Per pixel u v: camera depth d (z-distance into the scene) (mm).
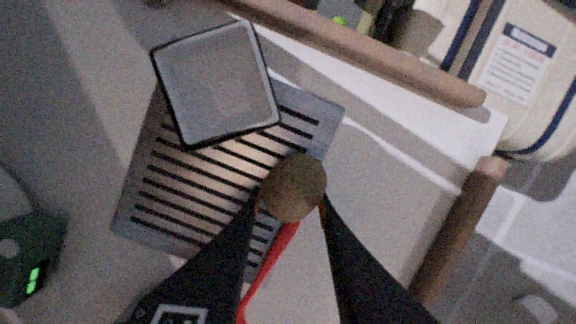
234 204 182
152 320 76
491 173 163
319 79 171
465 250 1152
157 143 175
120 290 195
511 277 1174
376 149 178
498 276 1172
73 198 183
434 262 178
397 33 728
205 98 128
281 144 175
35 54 168
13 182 168
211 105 130
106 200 183
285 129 173
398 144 177
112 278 193
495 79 670
